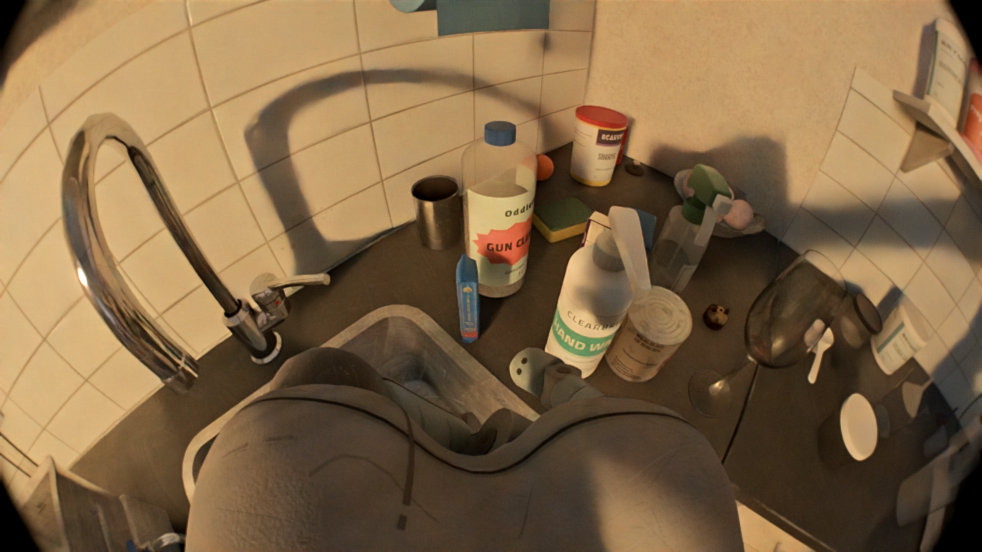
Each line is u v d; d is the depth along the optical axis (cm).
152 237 24.6
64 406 13.9
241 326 31.1
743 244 54.0
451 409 50.5
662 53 57.0
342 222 46.8
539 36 54.1
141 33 12.8
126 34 11.3
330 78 33.4
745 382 33.6
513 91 58.2
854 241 39.3
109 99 13.4
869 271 37.4
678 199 64.2
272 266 40.8
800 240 51.4
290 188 37.5
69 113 9.4
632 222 22.3
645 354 31.4
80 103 10.2
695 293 45.2
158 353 9.6
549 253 51.4
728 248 53.0
